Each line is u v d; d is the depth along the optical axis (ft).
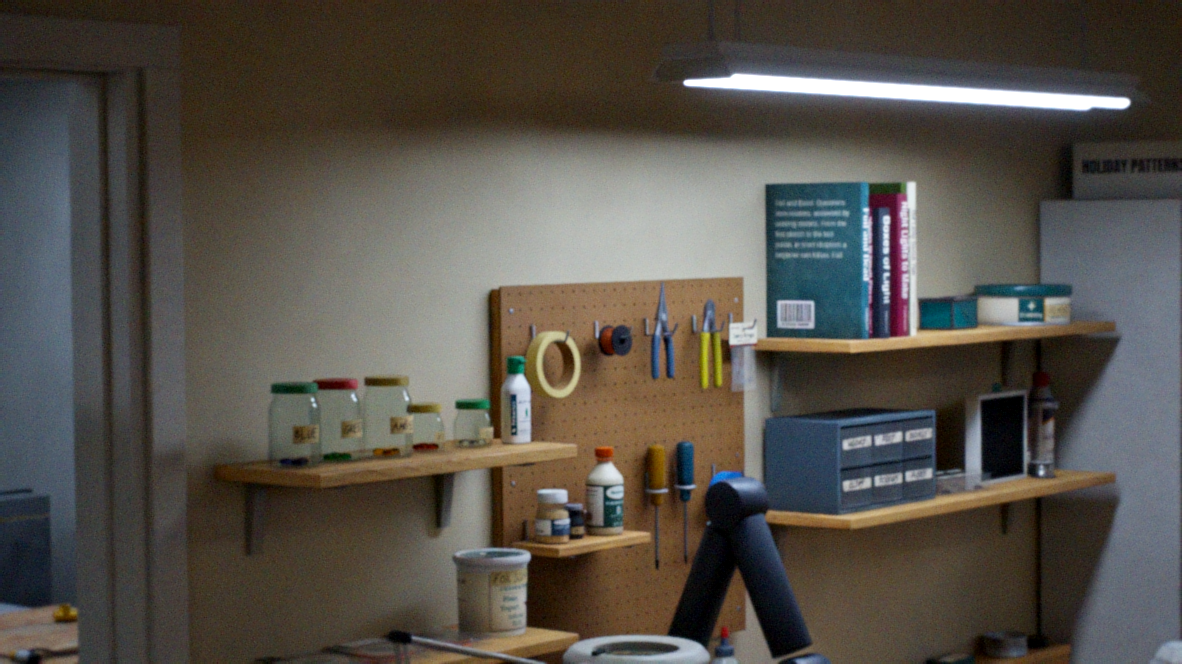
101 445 10.801
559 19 12.837
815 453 13.987
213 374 11.086
